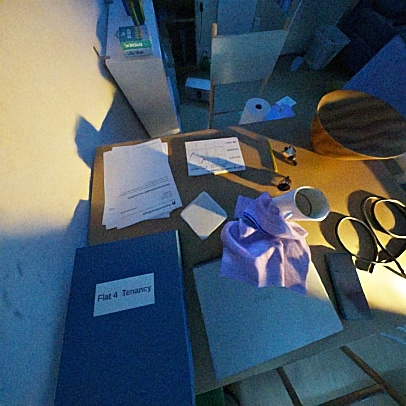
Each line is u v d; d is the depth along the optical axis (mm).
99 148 329
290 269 223
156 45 486
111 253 208
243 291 213
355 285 230
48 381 169
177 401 156
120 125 499
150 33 513
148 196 284
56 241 210
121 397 157
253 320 201
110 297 189
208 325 198
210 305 206
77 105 310
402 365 747
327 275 244
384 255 258
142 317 182
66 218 232
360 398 311
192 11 1172
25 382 150
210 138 346
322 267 248
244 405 683
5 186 166
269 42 405
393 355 760
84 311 183
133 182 294
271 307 207
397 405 694
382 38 1230
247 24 1381
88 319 180
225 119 1350
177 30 1340
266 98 1468
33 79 225
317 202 209
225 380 195
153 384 161
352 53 1455
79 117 308
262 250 219
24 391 148
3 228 157
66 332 175
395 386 718
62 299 202
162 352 171
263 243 236
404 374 734
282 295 213
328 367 738
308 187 201
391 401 698
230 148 328
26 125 202
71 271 223
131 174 301
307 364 740
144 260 206
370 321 222
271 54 436
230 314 203
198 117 1352
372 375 338
